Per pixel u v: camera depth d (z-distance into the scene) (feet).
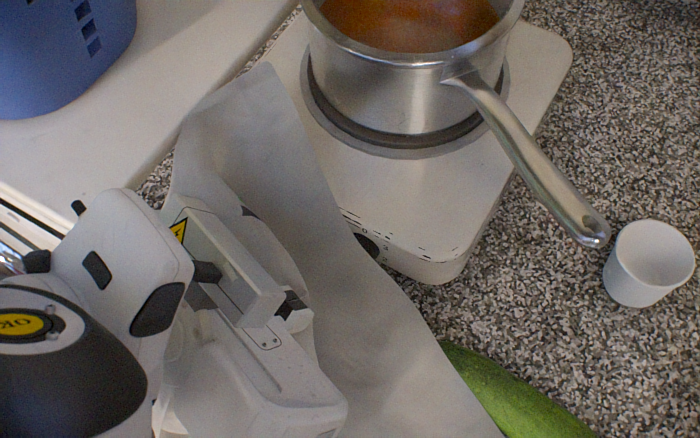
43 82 2.265
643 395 1.751
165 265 0.996
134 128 2.406
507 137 1.501
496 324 1.851
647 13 2.440
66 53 2.260
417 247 1.730
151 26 2.657
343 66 1.688
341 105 1.835
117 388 0.731
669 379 1.771
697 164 2.109
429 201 1.797
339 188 1.820
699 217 2.014
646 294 1.744
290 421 1.146
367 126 1.841
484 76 1.742
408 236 1.745
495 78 1.835
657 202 2.042
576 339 1.828
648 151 2.136
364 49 1.588
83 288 1.051
